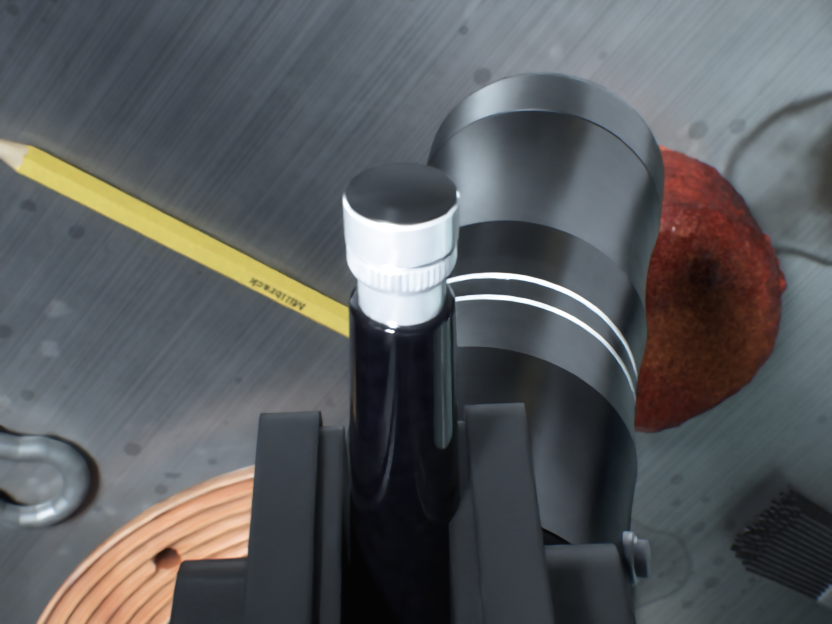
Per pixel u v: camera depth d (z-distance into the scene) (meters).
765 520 0.546
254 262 0.449
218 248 0.443
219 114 0.425
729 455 0.533
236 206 0.443
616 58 0.433
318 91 0.425
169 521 0.486
